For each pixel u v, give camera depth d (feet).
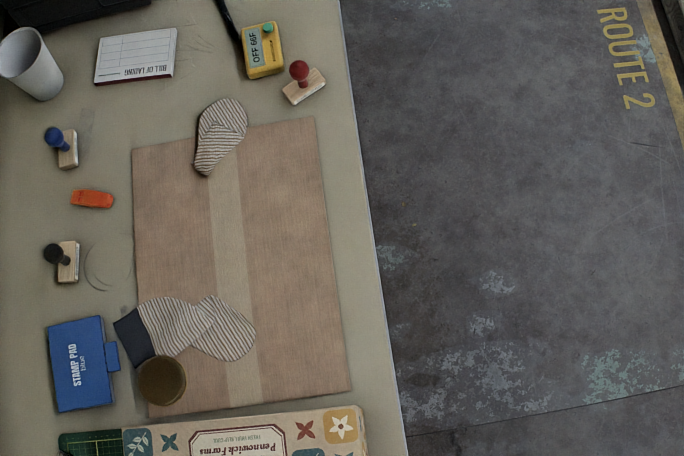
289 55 3.679
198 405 3.213
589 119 6.786
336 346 3.282
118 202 3.480
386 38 7.014
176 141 3.544
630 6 7.118
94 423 3.202
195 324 3.232
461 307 6.335
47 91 3.546
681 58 6.947
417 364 6.211
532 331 6.278
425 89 6.868
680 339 6.249
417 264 6.434
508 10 7.095
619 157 6.687
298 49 3.687
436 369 6.200
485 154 6.695
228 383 3.239
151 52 3.653
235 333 3.278
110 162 3.536
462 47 6.984
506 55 6.961
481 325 6.294
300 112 3.594
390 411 3.223
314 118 3.585
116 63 3.641
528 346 6.245
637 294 6.355
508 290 6.371
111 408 3.221
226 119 3.559
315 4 3.758
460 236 6.497
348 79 3.646
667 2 7.067
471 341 6.259
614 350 6.230
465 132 6.752
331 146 3.546
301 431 2.869
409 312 6.326
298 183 3.481
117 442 3.170
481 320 6.305
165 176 3.497
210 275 3.368
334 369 3.256
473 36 7.017
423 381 6.174
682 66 6.941
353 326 3.321
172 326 3.256
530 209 6.559
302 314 3.320
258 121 3.584
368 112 6.809
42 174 3.525
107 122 3.595
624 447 6.015
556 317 6.308
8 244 3.428
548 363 6.207
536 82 6.885
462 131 6.755
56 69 3.538
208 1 3.775
